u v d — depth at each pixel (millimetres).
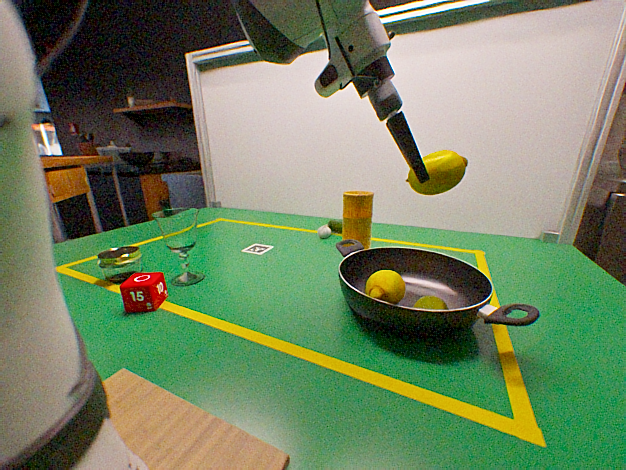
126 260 657
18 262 135
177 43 2401
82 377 183
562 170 880
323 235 978
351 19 385
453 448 293
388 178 1121
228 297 600
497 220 998
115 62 2822
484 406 341
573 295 593
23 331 146
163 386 375
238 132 1373
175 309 556
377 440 302
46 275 159
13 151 99
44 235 151
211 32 2218
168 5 2329
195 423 311
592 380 377
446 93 952
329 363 411
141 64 2667
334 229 1022
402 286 532
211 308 559
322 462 281
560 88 827
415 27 936
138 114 2843
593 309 541
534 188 924
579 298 581
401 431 311
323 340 461
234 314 537
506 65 864
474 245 903
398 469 275
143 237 1029
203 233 1071
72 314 545
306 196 1312
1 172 100
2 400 141
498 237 981
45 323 159
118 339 470
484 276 513
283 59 370
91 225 2804
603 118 785
